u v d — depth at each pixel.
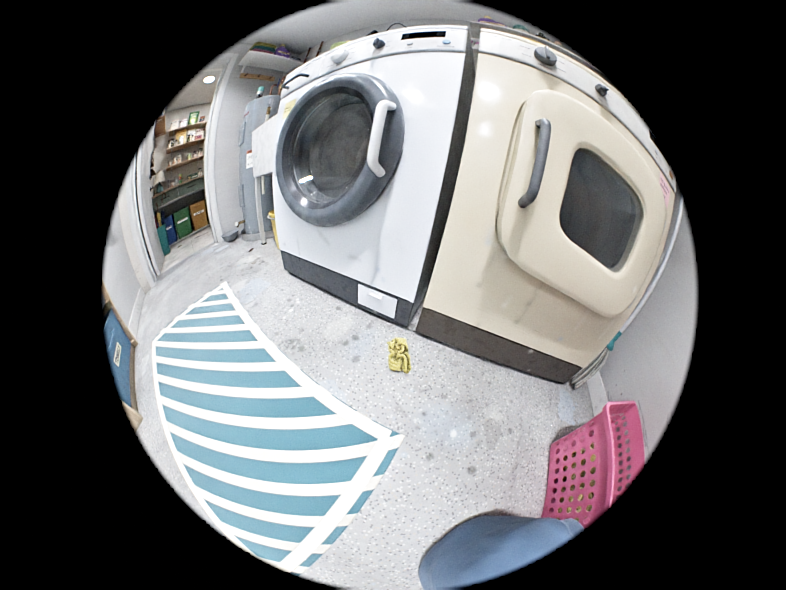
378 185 0.320
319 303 0.618
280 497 0.106
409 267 0.440
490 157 0.228
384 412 0.351
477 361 0.509
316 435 0.264
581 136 0.080
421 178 0.309
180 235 0.915
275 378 0.345
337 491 0.167
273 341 0.438
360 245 0.466
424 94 0.186
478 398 0.400
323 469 0.203
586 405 0.305
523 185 0.201
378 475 0.217
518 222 0.240
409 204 0.352
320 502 0.132
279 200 0.502
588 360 0.307
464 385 0.434
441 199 0.352
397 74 0.161
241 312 0.479
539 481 0.147
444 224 0.544
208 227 1.418
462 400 0.395
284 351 0.424
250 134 0.520
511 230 0.253
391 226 0.399
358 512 0.133
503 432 0.307
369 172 0.295
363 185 0.317
